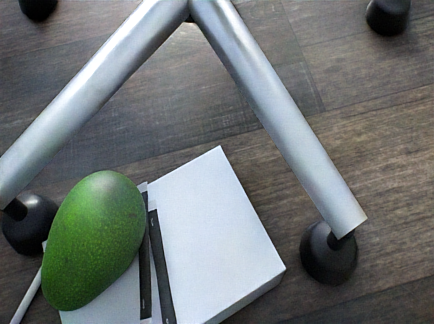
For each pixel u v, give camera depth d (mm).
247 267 306
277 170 399
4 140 429
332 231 308
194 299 297
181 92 449
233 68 330
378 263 353
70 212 262
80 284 260
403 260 353
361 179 391
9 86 463
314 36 479
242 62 323
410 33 475
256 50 327
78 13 514
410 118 421
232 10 342
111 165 409
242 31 331
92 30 499
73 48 486
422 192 382
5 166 304
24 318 344
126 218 265
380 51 464
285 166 401
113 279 276
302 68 457
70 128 323
